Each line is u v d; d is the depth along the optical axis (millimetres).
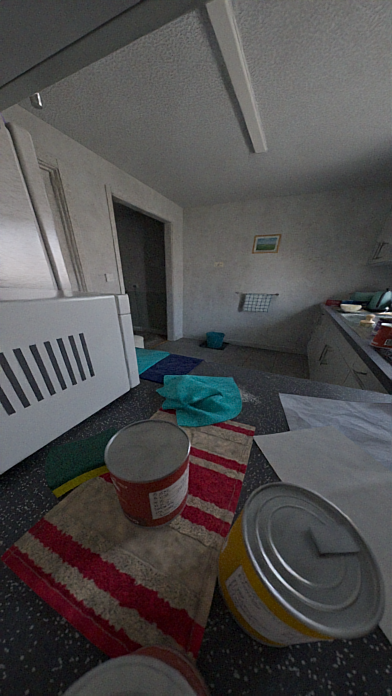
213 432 326
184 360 610
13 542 189
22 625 144
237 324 3052
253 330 2994
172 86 964
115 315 337
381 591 103
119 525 201
